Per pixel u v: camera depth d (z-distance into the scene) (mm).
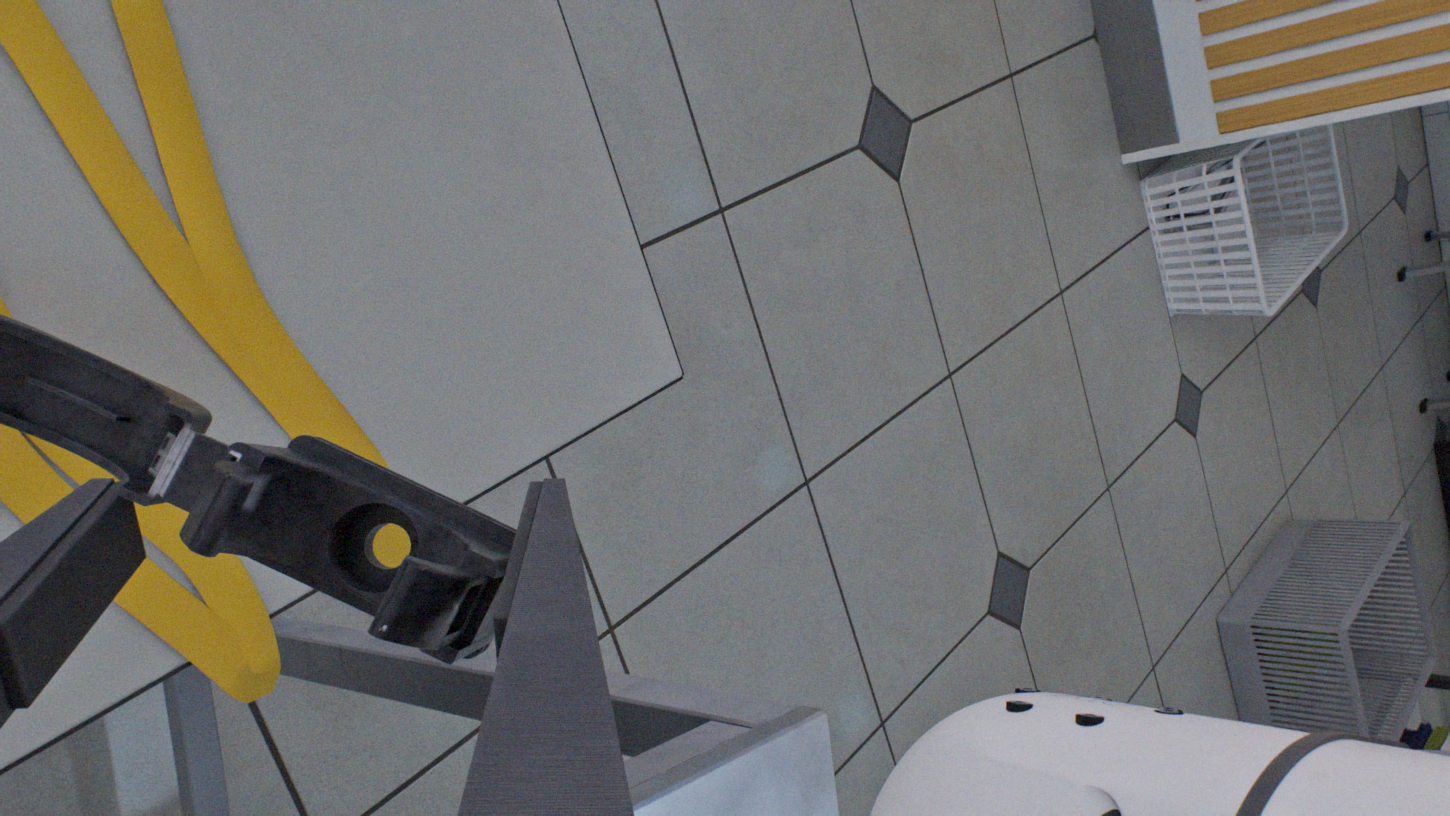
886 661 1843
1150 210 2498
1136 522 2443
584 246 347
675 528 1536
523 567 148
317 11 291
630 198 1498
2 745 241
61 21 252
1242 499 2817
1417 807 245
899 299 1894
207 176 270
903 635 1876
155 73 263
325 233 291
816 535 1734
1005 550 2093
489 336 323
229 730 1130
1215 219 2414
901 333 1895
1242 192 2354
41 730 246
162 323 264
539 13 338
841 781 1757
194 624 265
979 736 315
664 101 1544
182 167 266
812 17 1759
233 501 143
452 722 1296
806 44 1748
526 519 159
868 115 1851
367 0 301
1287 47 2172
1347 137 3373
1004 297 2114
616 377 354
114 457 178
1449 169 3854
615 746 120
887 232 1876
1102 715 310
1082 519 2288
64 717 249
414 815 1262
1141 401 2474
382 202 301
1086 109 2338
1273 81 2208
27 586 145
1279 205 2825
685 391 1555
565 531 156
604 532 1452
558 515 160
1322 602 2622
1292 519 2991
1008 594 2096
